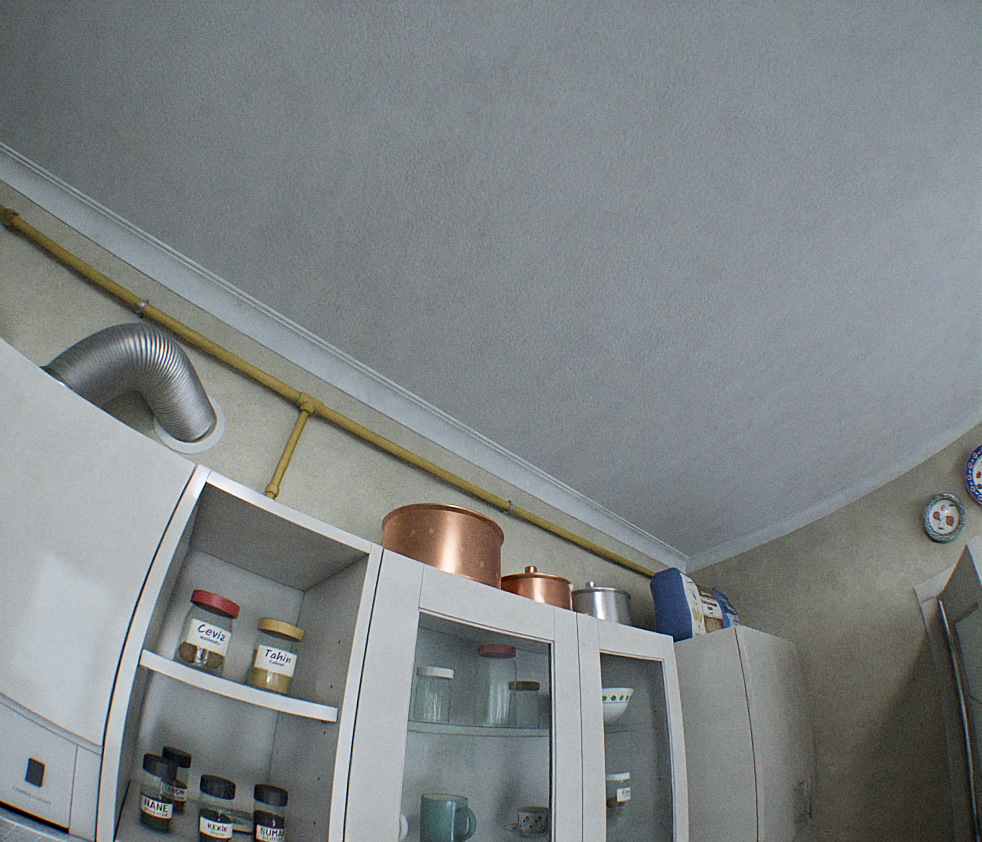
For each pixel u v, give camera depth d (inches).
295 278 33.99
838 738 39.86
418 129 24.50
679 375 42.01
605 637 31.57
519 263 33.20
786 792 28.53
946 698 27.94
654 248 31.28
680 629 44.78
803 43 15.26
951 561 38.04
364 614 19.28
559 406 46.38
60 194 21.14
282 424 34.85
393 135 24.76
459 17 18.00
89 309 23.69
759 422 47.09
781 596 61.66
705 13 15.82
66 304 21.83
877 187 22.52
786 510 64.61
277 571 25.27
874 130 18.62
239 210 28.23
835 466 54.13
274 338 37.59
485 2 17.12
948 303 28.94
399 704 17.81
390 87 21.87
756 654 37.44
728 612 57.89
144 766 9.83
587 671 28.08
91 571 10.81
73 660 8.47
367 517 36.82
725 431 48.66
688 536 71.39
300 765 16.33
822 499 61.36
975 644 20.85
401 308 36.88
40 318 19.42
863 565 51.71
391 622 20.08
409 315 37.49
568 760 22.38
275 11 15.63
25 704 5.71
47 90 12.19
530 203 29.05
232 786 11.78
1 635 6.19
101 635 9.97
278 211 28.79
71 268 22.74
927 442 47.83
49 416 11.37
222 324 34.30
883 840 21.55
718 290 33.72
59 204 21.52
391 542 28.78
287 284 34.43
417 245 31.99
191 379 25.11
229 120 21.90
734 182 25.83
